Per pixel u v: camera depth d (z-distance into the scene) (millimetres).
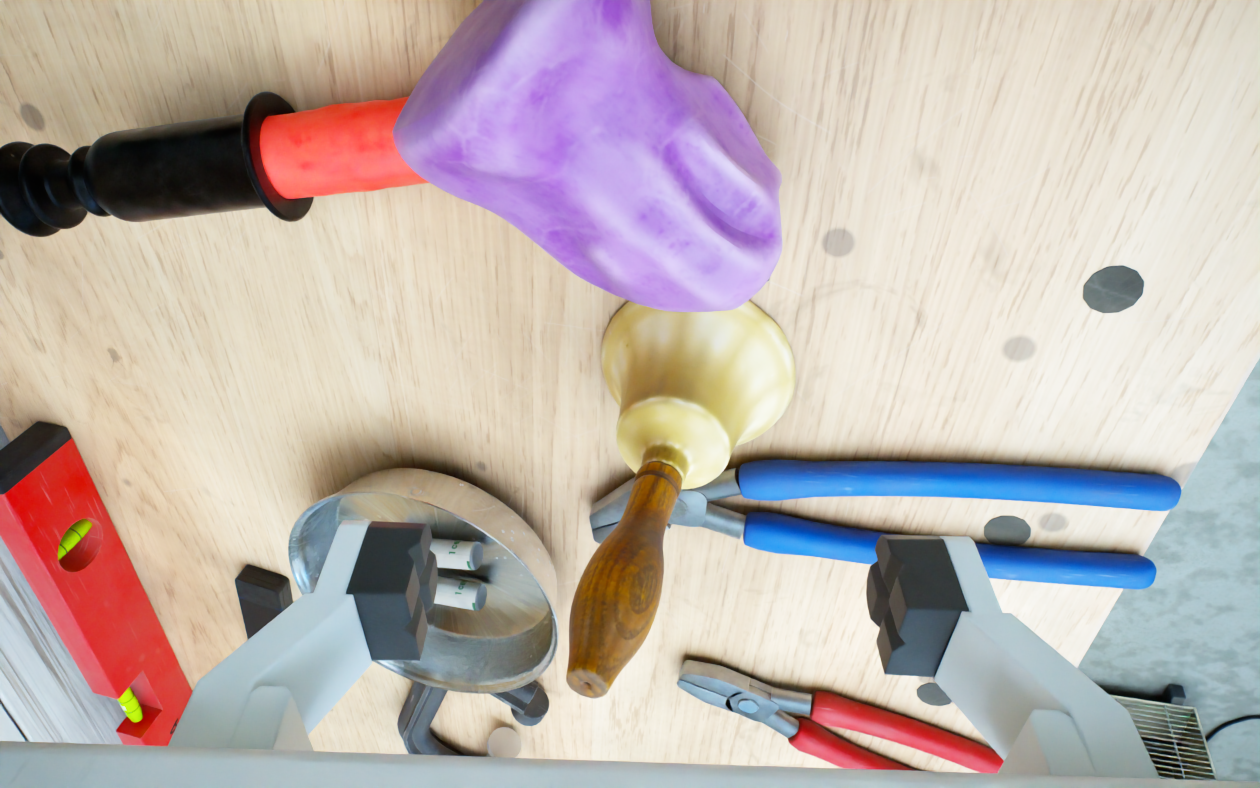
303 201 338
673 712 514
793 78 286
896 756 482
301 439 460
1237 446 1289
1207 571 1432
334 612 131
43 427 508
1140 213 282
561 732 561
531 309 370
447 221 355
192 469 501
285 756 105
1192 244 283
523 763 104
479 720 579
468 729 590
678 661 484
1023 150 280
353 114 308
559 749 573
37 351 476
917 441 356
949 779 102
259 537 523
